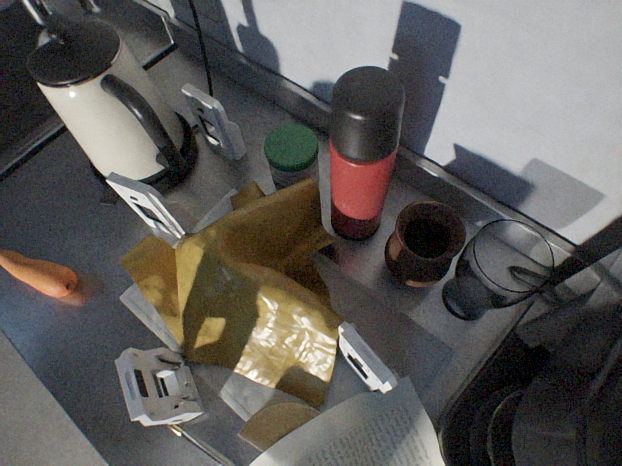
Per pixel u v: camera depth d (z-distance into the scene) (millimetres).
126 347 511
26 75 1004
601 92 333
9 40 930
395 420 457
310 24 513
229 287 446
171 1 704
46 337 521
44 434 1271
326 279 542
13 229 601
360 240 563
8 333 525
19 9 911
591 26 300
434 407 463
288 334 461
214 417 468
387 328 508
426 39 413
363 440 443
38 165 658
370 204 469
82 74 440
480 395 434
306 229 553
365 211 483
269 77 646
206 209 603
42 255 578
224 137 593
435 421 456
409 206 455
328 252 561
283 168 526
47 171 651
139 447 456
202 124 604
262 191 603
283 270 547
